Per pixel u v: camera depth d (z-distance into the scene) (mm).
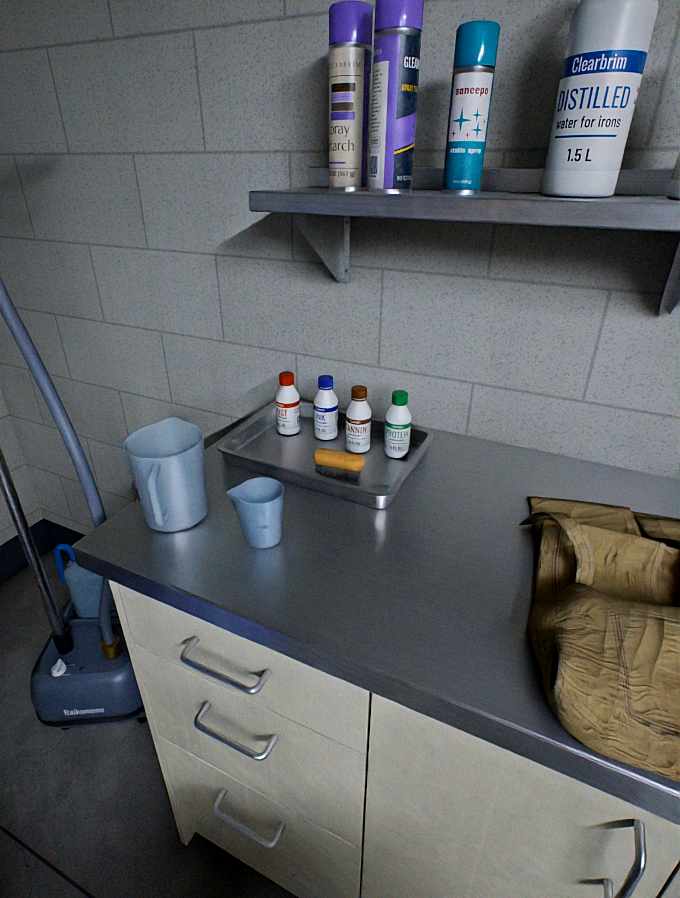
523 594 656
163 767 1021
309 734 726
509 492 863
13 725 1406
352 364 1097
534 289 878
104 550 725
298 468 922
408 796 684
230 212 1068
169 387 1370
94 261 1294
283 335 1141
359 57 719
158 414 1435
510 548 736
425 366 1026
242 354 1214
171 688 855
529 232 844
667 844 518
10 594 1834
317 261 1030
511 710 515
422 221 910
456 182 718
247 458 892
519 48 748
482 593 658
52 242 1331
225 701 792
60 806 1230
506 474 914
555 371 921
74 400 1578
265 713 755
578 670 486
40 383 913
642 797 466
